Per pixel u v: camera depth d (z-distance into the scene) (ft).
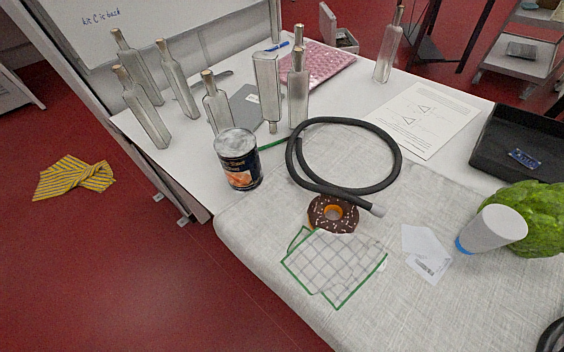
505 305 1.273
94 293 3.657
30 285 3.748
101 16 1.918
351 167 1.869
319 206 1.505
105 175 4.958
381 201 1.677
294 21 9.796
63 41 1.821
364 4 10.793
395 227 1.556
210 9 2.540
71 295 3.647
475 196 1.686
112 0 1.919
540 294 1.301
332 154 1.957
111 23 1.987
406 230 1.540
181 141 2.091
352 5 10.749
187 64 2.714
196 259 3.941
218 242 4.111
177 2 2.273
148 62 2.398
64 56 2.019
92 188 4.801
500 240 1.157
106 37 2.009
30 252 4.073
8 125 6.138
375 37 8.755
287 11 10.476
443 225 1.558
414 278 1.364
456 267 1.396
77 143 5.679
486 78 6.983
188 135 2.136
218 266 3.865
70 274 3.837
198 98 2.474
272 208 1.661
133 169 5.151
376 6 10.614
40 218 4.469
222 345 3.227
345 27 9.338
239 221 1.600
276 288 1.453
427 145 1.989
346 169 1.858
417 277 1.367
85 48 1.945
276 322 3.376
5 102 6.194
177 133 2.155
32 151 5.547
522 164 1.845
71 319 3.451
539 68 6.198
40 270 3.886
